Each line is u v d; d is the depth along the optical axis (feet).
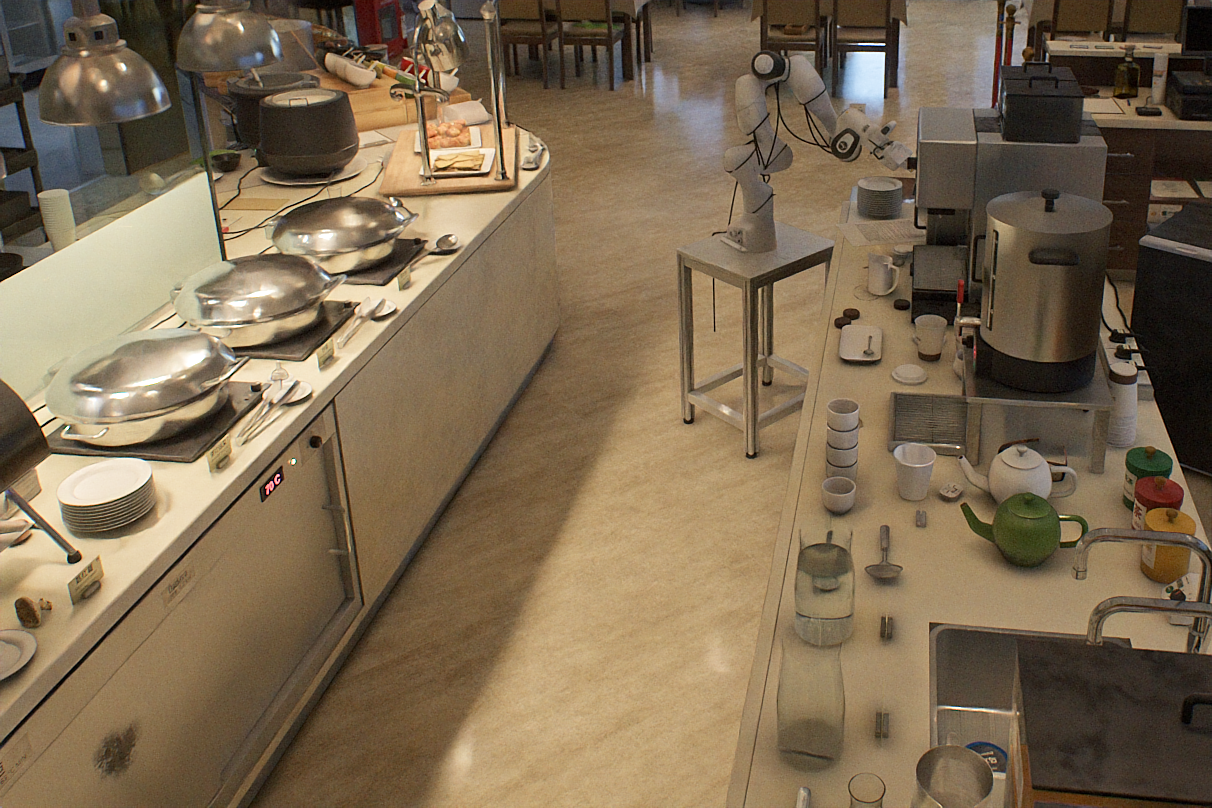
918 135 10.563
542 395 15.433
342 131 14.989
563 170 24.472
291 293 10.506
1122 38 28.860
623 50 31.926
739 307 18.024
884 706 6.204
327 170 15.027
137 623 7.594
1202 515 12.865
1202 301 12.964
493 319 13.933
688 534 12.560
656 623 11.226
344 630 10.482
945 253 11.677
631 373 16.006
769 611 6.920
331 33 21.776
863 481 8.211
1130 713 3.604
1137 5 28.433
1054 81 10.555
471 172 14.846
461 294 12.892
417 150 15.816
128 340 9.377
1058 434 8.800
